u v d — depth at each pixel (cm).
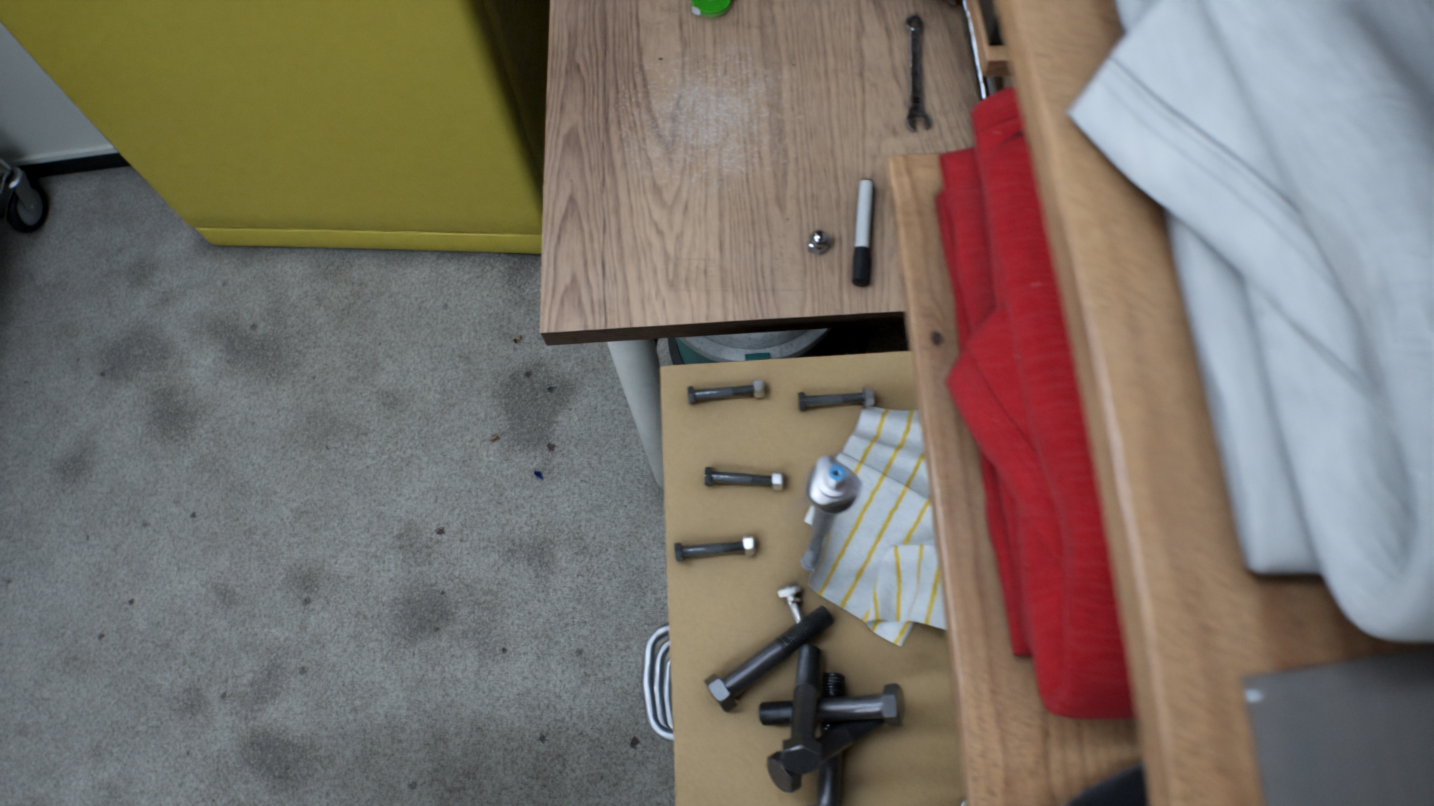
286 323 196.8
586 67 114.6
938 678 82.7
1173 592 25.9
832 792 77.3
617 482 183.0
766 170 108.7
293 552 179.1
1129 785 46.6
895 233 61.2
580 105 112.6
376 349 194.1
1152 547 26.4
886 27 116.0
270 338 195.6
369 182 177.4
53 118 193.8
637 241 105.7
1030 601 47.5
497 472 184.1
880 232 105.5
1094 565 42.9
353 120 159.5
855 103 111.8
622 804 162.1
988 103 55.7
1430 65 26.4
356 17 136.0
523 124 168.6
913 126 109.9
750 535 86.6
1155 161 29.3
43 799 162.2
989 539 52.8
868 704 77.0
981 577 52.0
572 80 114.0
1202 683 25.0
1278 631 25.4
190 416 189.7
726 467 90.1
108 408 190.7
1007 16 34.4
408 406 189.4
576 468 184.1
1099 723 49.0
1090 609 42.5
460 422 188.0
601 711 167.8
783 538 87.5
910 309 58.0
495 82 150.7
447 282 199.3
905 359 93.6
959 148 109.3
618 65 114.6
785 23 116.5
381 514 181.5
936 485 54.0
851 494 60.1
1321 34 25.2
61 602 175.9
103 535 180.8
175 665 171.5
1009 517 49.8
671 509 88.7
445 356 193.2
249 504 182.7
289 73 148.2
